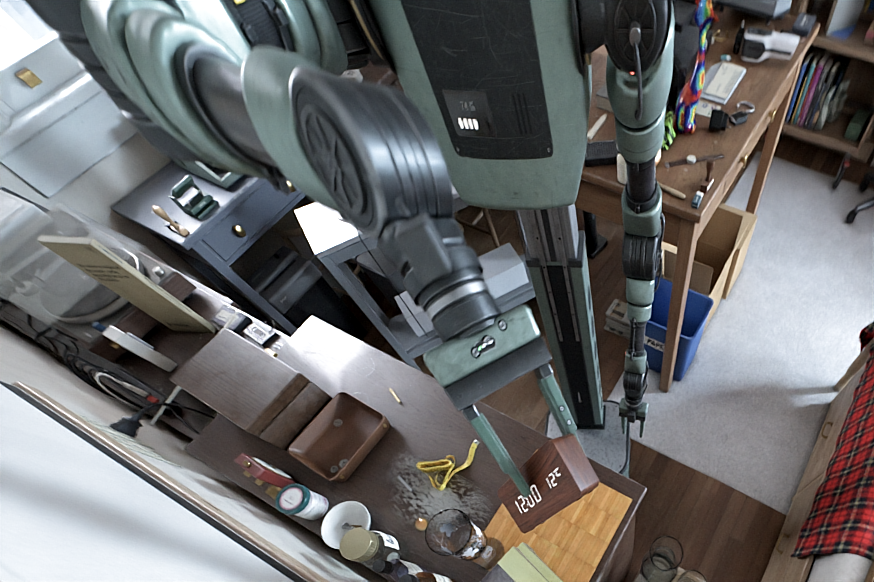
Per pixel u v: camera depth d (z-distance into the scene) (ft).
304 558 1.852
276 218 4.451
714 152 3.440
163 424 3.212
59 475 1.133
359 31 1.315
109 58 0.723
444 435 2.356
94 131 3.723
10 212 3.087
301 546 2.024
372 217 0.683
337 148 0.610
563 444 1.062
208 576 1.055
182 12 0.830
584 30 1.248
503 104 1.402
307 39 1.150
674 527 5.129
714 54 3.905
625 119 1.527
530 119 1.447
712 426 5.574
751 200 5.634
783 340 6.033
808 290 6.340
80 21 0.729
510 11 1.194
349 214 0.706
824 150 7.440
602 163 3.384
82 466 1.293
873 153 7.398
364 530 1.838
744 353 5.965
